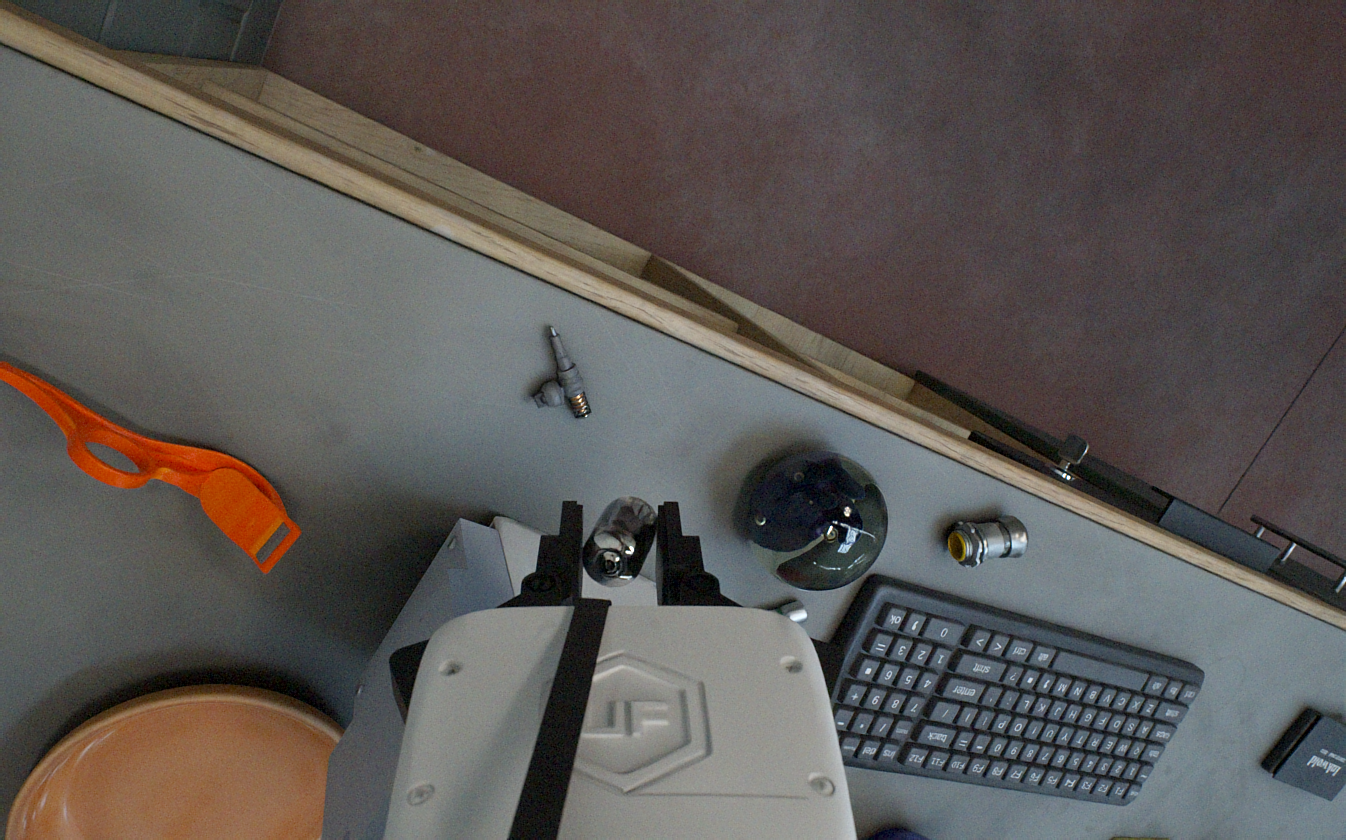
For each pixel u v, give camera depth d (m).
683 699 0.189
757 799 0.165
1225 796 0.768
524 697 0.187
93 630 0.387
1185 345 1.820
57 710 0.395
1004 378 1.692
